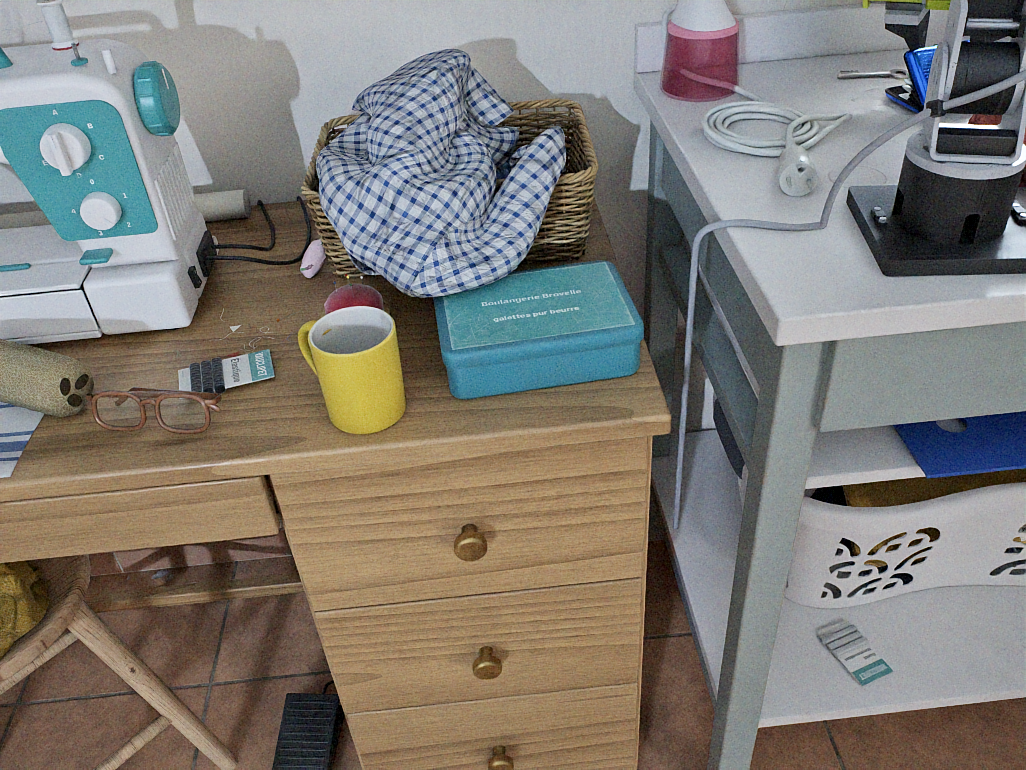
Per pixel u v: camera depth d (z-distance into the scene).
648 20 1.162
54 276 0.953
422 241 0.873
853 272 0.757
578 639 1.033
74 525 0.859
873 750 1.332
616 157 1.276
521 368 0.845
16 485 0.812
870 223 0.790
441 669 1.048
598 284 0.903
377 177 0.887
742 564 0.972
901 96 1.046
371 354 0.776
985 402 0.806
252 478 0.841
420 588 0.956
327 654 1.015
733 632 1.042
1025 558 1.218
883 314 0.715
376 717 1.098
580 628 1.021
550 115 1.168
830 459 0.900
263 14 1.120
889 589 1.251
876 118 1.013
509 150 1.019
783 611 1.279
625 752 1.195
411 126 0.905
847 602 1.254
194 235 1.024
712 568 1.350
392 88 0.949
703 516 1.435
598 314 0.860
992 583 1.275
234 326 0.992
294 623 1.591
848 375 0.773
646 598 1.583
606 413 0.833
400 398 0.832
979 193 0.721
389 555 0.920
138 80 0.873
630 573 0.968
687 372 0.943
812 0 1.162
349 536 0.898
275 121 1.205
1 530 0.856
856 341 0.751
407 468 0.848
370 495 0.866
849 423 0.808
